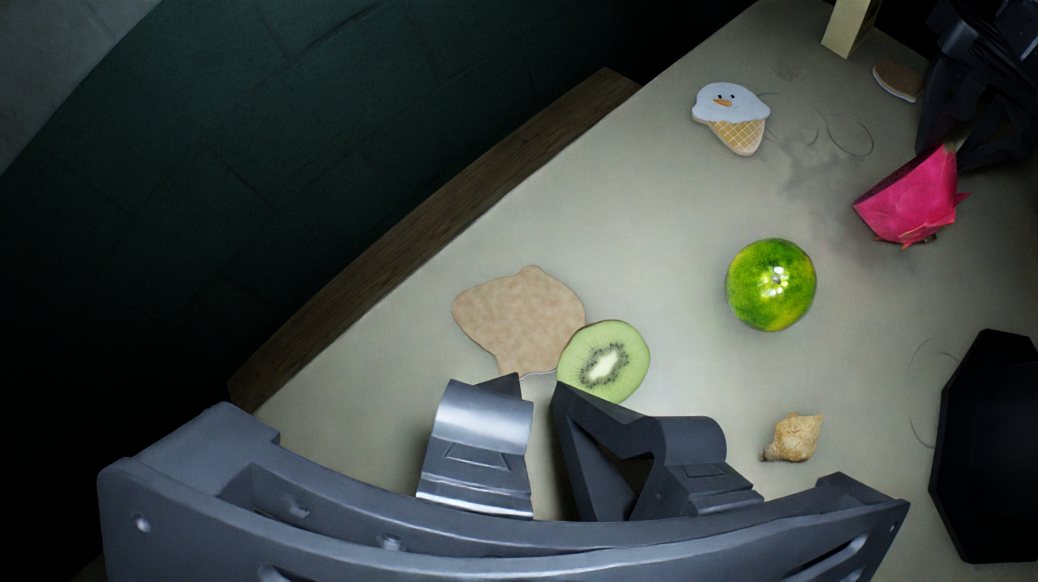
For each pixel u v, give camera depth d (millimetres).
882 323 201
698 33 1027
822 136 316
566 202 300
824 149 306
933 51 1580
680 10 1093
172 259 332
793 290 181
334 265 652
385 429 194
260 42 343
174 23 224
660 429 68
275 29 352
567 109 793
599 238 277
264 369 464
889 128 314
